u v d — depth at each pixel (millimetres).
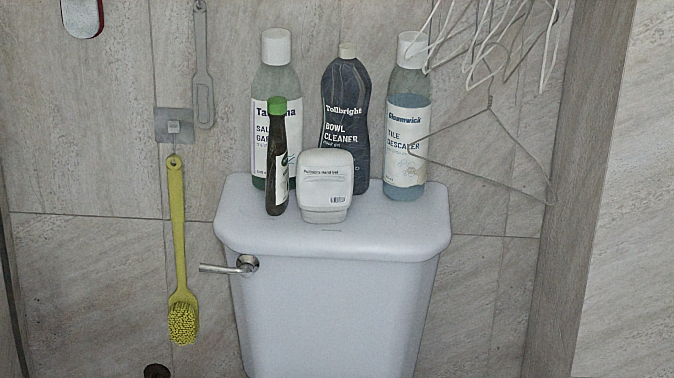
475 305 1971
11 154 1858
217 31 1723
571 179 1627
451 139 1800
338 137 1705
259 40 1727
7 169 1874
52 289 2002
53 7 1716
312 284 1693
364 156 1724
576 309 1541
